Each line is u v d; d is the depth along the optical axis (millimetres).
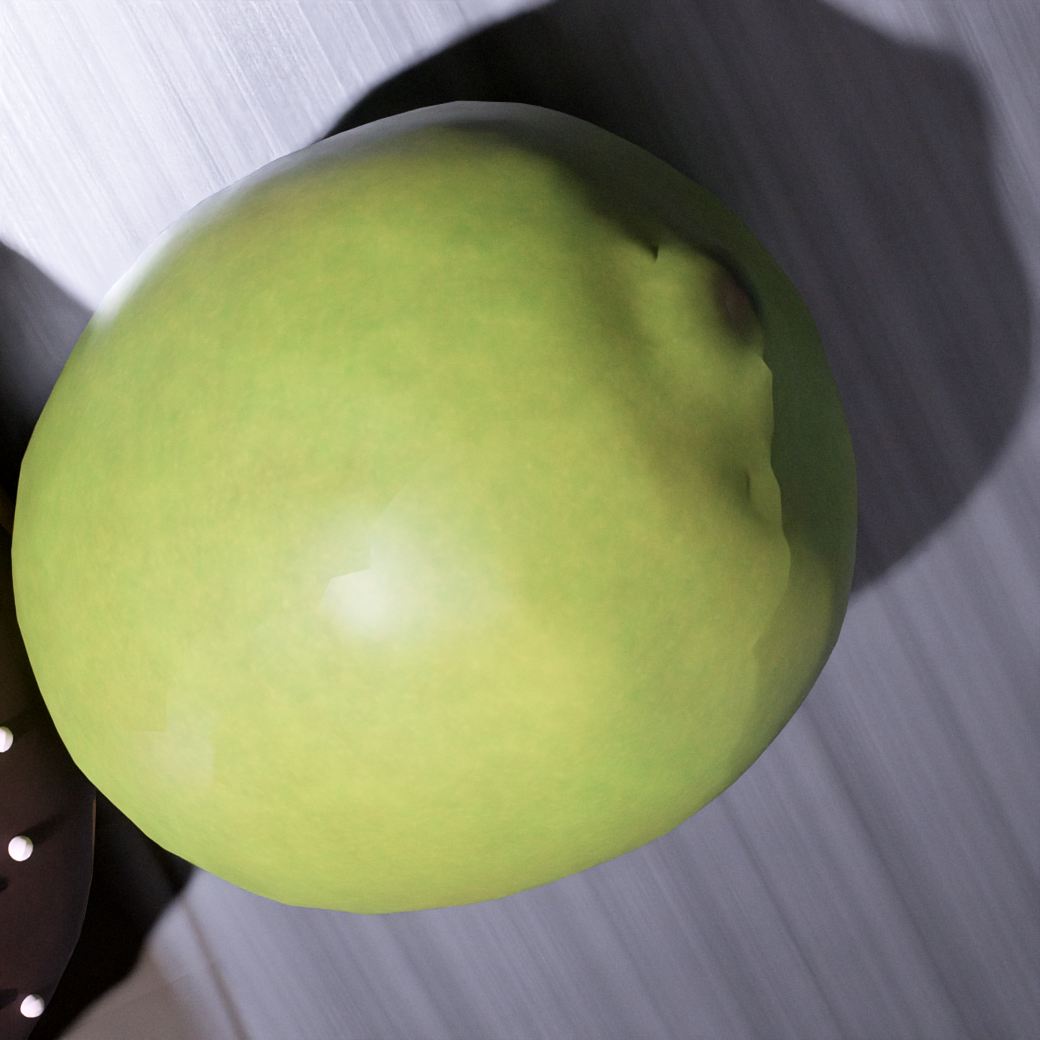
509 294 224
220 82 275
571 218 230
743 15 276
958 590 297
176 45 274
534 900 306
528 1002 310
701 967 310
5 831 261
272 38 274
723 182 281
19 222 279
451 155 232
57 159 277
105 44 274
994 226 284
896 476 293
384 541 221
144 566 230
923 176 282
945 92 280
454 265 225
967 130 281
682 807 242
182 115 276
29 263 280
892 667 300
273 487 223
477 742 226
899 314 287
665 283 230
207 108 276
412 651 222
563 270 226
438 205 228
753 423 234
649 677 228
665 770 235
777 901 308
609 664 225
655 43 276
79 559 236
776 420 237
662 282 230
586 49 276
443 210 228
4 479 288
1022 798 305
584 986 310
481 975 309
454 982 309
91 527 234
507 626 221
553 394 222
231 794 235
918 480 293
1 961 266
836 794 304
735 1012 312
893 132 281
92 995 307
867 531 294
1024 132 281
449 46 275
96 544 234
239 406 226
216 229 236
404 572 221
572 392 222
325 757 229
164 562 229
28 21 272
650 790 236
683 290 230
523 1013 311
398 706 225
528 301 224
